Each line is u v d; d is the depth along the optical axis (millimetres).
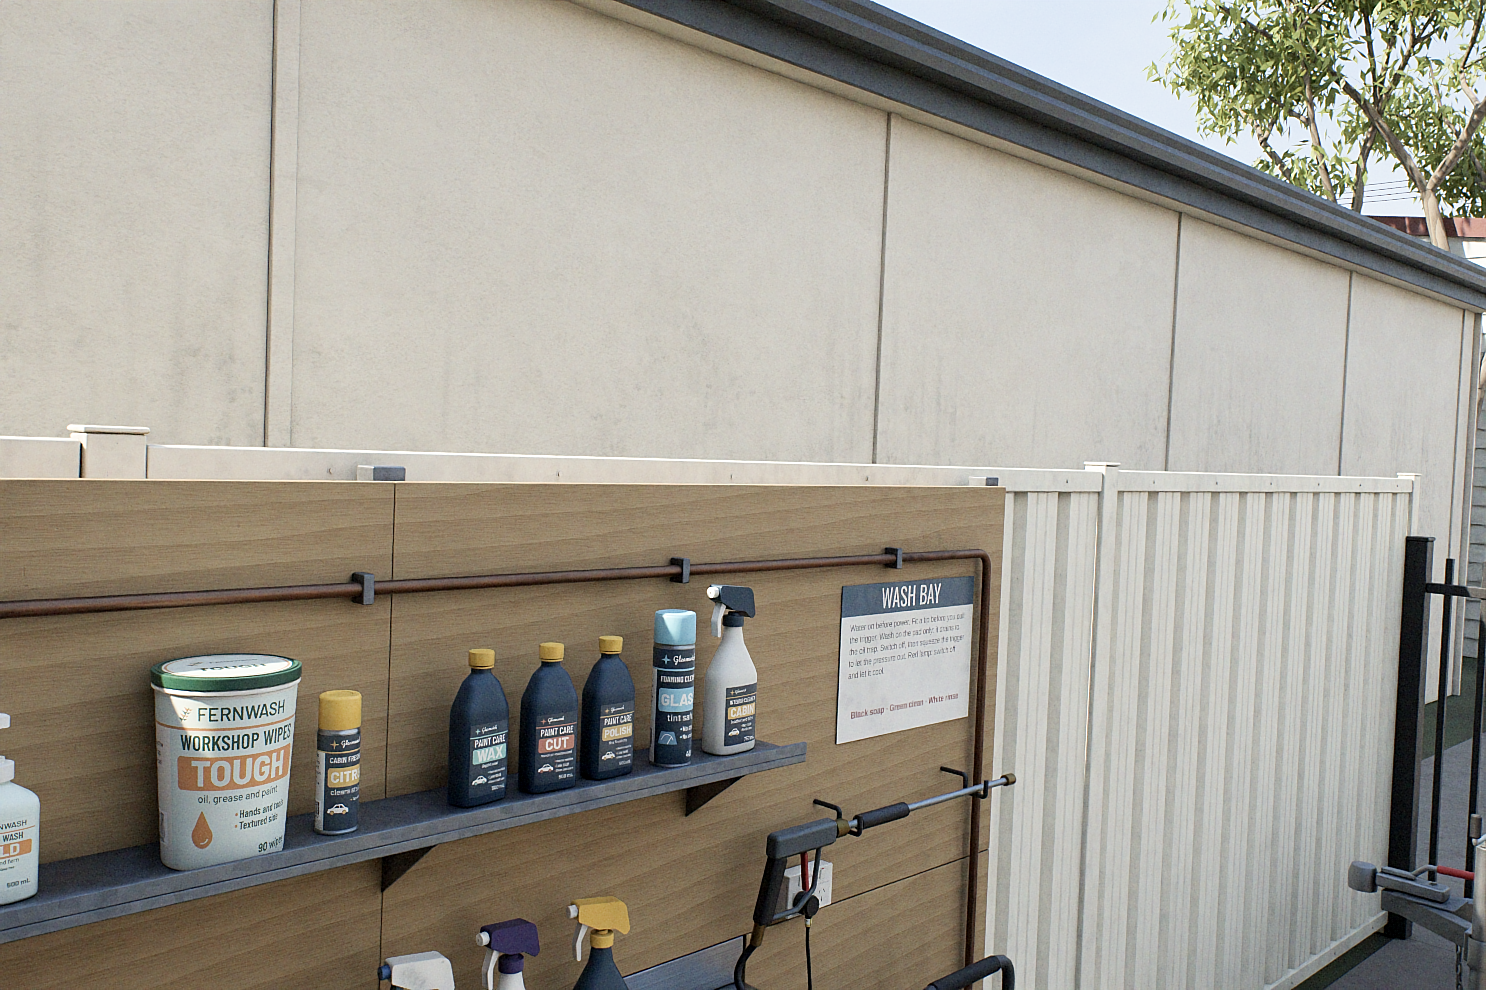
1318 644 4189
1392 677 4723
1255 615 3820
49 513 1346
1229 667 3709
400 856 1613
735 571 2044
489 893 1771
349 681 1601
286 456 1623
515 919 1709
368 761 1626
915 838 2478
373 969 1648
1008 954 2935
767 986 2194
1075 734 3100
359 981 1635
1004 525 2829
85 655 1379
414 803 1626
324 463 1661
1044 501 2942
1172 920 3530
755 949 2167
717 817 2084
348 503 1587
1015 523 2900
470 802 1612
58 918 1214
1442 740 4679
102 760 1397
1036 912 3014
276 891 1548
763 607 2135
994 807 2861
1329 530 4204
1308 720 4162
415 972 1555
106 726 1398
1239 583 3746
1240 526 3741
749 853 2143
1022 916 2970
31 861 1257
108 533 1388
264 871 1356
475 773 1614
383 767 1642
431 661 1684
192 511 1451
